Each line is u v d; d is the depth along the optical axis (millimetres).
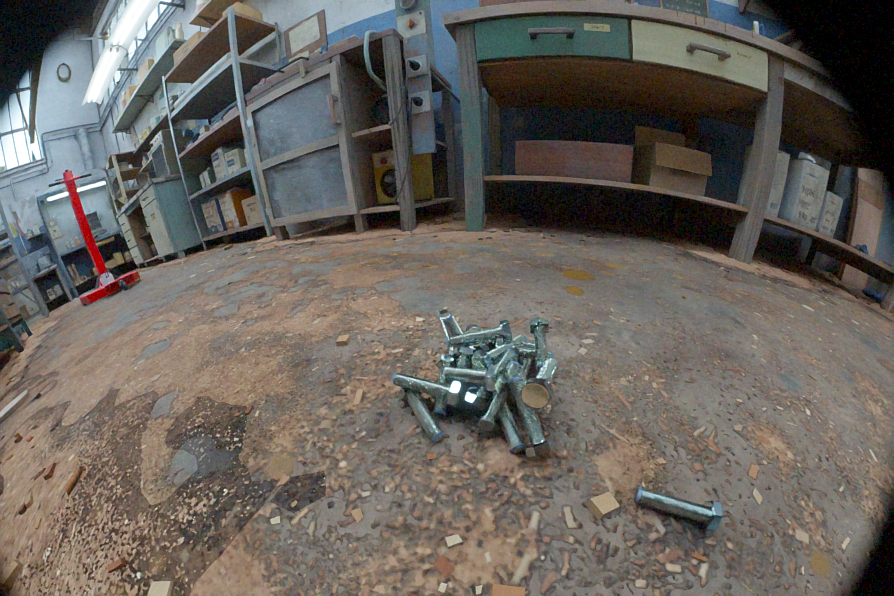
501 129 1237
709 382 209
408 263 636
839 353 192
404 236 1007
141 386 281
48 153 1517
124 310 716
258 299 528
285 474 176
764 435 142
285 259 892
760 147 409
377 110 907
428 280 512
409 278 533
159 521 130
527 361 251
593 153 767
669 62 401
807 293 428
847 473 75
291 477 174
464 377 206
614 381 232
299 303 473
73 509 117
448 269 567
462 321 357
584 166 809
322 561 125
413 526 143
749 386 192
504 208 1567
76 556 86
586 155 783
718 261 637
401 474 175
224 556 120
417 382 213
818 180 366
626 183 706
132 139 2159
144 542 115
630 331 306
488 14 496
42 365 404
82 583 71
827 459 95
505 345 227
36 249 1881
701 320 318
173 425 218
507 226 1060
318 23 1078
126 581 88
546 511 142
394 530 141
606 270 526
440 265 599
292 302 482
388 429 210
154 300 733
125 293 1104
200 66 1198
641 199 1212
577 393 225
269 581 112
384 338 334
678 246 792
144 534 120
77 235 2478
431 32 846
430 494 161
